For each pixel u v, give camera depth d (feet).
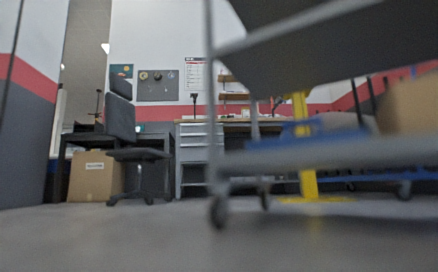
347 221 2.521
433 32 2.433
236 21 11.802
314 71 3.181
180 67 11.031
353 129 2.266
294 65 3.003
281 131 10.150
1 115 5.786
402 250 1.457
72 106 34.184
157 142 9.665
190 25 11.611
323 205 4.297
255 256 1.418
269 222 2.648
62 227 2.753
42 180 7.196
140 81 10.699
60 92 27.733
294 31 2.323
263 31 2.445
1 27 6.368
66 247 1.793
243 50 2.632
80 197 7.797
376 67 3.124
